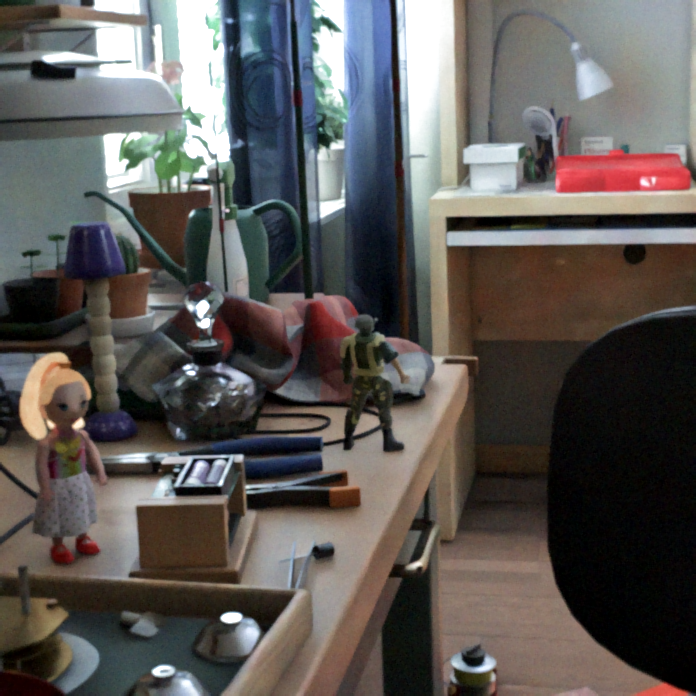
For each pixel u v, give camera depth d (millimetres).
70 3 1561
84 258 986
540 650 2337
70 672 593
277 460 903
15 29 1645
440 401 1101
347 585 708
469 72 3155
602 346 912
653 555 897
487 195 2748
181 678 567
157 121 691
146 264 1955
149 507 703
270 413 1070
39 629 586
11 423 1013
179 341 1099
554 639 2380
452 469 2892
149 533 706
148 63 2264
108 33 2175
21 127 640
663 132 3114
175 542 706
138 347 1110
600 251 3169
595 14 3090
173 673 567
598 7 3085
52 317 1570
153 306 1685
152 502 706
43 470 742
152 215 1933
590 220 2824
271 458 906
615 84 3113
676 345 875
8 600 621
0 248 1638
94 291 1003
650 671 905
